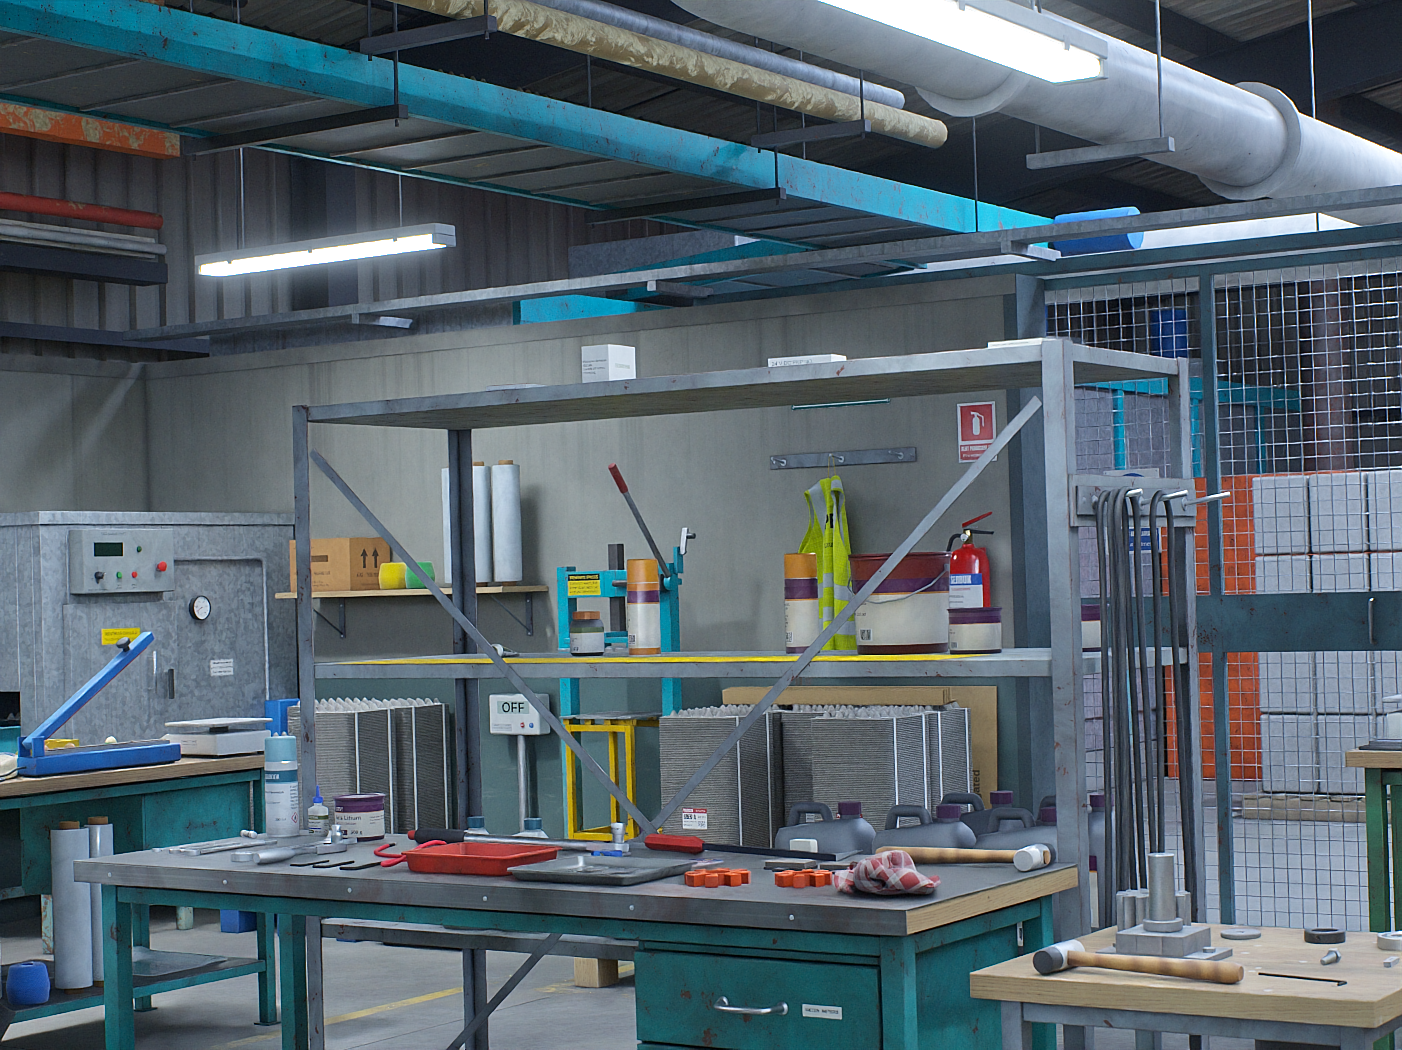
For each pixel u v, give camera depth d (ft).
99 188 36.780
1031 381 15.302
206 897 14.780
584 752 15.576
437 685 33.132
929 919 12.152
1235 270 27.692
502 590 31.278
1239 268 27.666
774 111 27.824
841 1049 12.316
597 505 31.651
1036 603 28.451
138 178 37.386
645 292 35.802
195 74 20.961
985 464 14.008
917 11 13.484
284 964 16.541
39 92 21.491
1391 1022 11.398
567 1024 24.735
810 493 29.400
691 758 27.785
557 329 31.994
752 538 30.333
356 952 30.037
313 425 34.392
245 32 20.974
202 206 38.501
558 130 24.661
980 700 28.550
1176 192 63.743
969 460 28.646
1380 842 18.419
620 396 15.545
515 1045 23.686
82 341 35.775
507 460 31.817
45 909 30.591
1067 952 11.940
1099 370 14.594
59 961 23.256
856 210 29.715
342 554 32.884
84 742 30.941
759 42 45.117
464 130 23.956
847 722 26.661
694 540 30.813
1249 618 27.595
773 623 30.161
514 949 15.902
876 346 29.360
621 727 29.620
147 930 26.280
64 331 35.495
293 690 34.344
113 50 19.721
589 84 29.280
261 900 14.527
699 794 27.733
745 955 12.709
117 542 31.361
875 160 55.170
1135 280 28.370
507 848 14.394
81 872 15.181
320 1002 16.822
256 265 30.744
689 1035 12.829
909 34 19.852
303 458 16.914
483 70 38.343
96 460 35.400
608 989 26.789
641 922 12.996
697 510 30.788
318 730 31.344
